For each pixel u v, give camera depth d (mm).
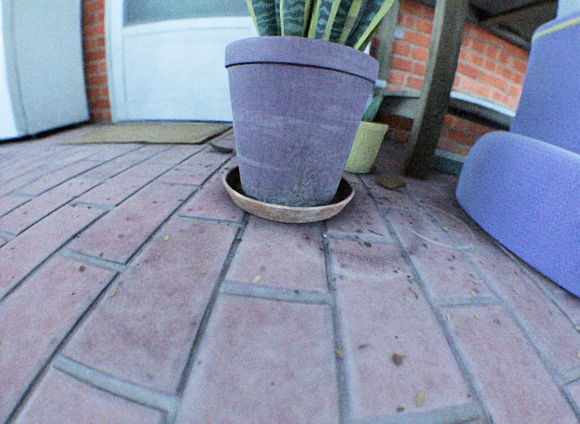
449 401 115
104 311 149
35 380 87
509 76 839
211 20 838
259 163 283
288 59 198
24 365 90
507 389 114
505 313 182
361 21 230
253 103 241
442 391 122
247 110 251
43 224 228
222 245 248
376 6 209
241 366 135
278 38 189
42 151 552
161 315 159
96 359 115
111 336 133
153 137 676
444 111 490
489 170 341
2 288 131
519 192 270
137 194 334
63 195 305
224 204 333
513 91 873
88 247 209
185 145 646
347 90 229
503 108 569
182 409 104
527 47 711
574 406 85
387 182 489
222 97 1027
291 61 199
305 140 253
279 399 119
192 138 695
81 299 152
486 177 347
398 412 112
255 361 140
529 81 332
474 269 248
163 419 97
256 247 252
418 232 320
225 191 373
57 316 132
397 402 118
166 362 127
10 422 59
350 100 241
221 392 118
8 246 177
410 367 140
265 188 300
